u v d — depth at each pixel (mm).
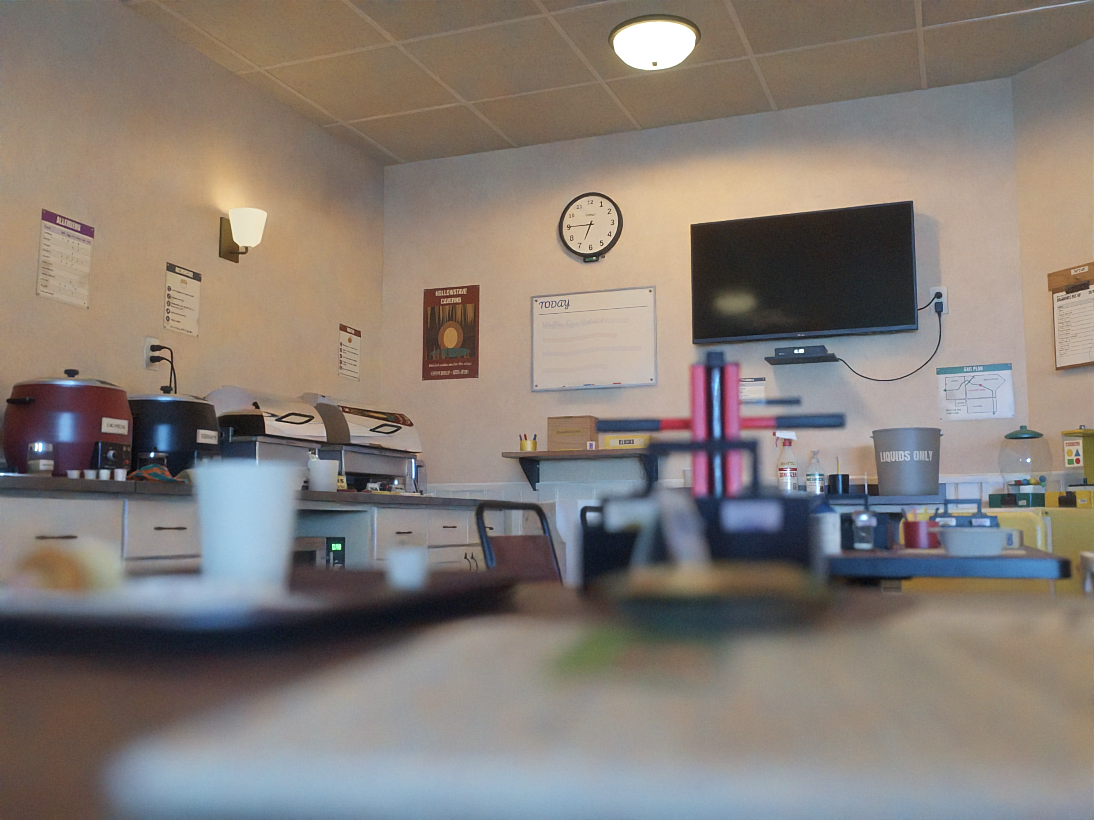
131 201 3667
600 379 4793
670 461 4644
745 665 330
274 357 4404
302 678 360
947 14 3760
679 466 4627
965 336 4251
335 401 4090
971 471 4194
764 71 4228
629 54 3883
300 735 221
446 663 336
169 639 432
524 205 5027
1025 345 4165
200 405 3384
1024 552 1946
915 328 4241
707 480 1398
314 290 4702
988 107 4305
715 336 4536
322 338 4746
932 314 4302
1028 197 4181
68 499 2497
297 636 471
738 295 4517
